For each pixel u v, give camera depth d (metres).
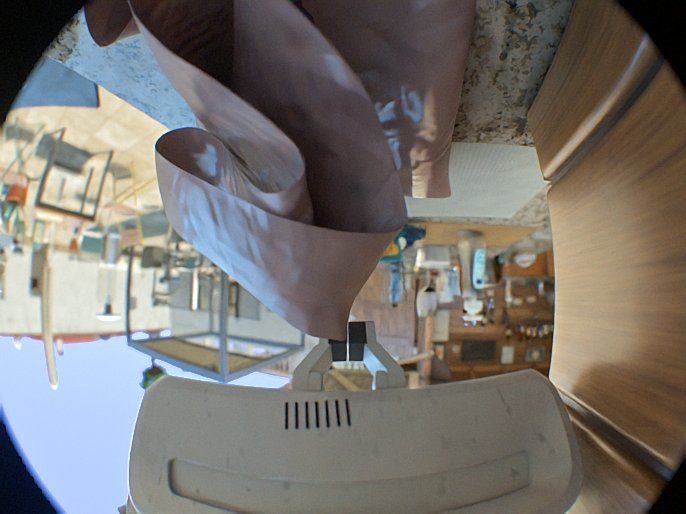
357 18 0.076
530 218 0.349
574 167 0.088
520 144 0.170
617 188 0.058
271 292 0.120
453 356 3.710
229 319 8.298
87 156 1.404
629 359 0.051
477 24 0.074
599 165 0.067
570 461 0.056
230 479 0.066
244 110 0.072
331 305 0.123
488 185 0.259
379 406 0.091
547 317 3.359
